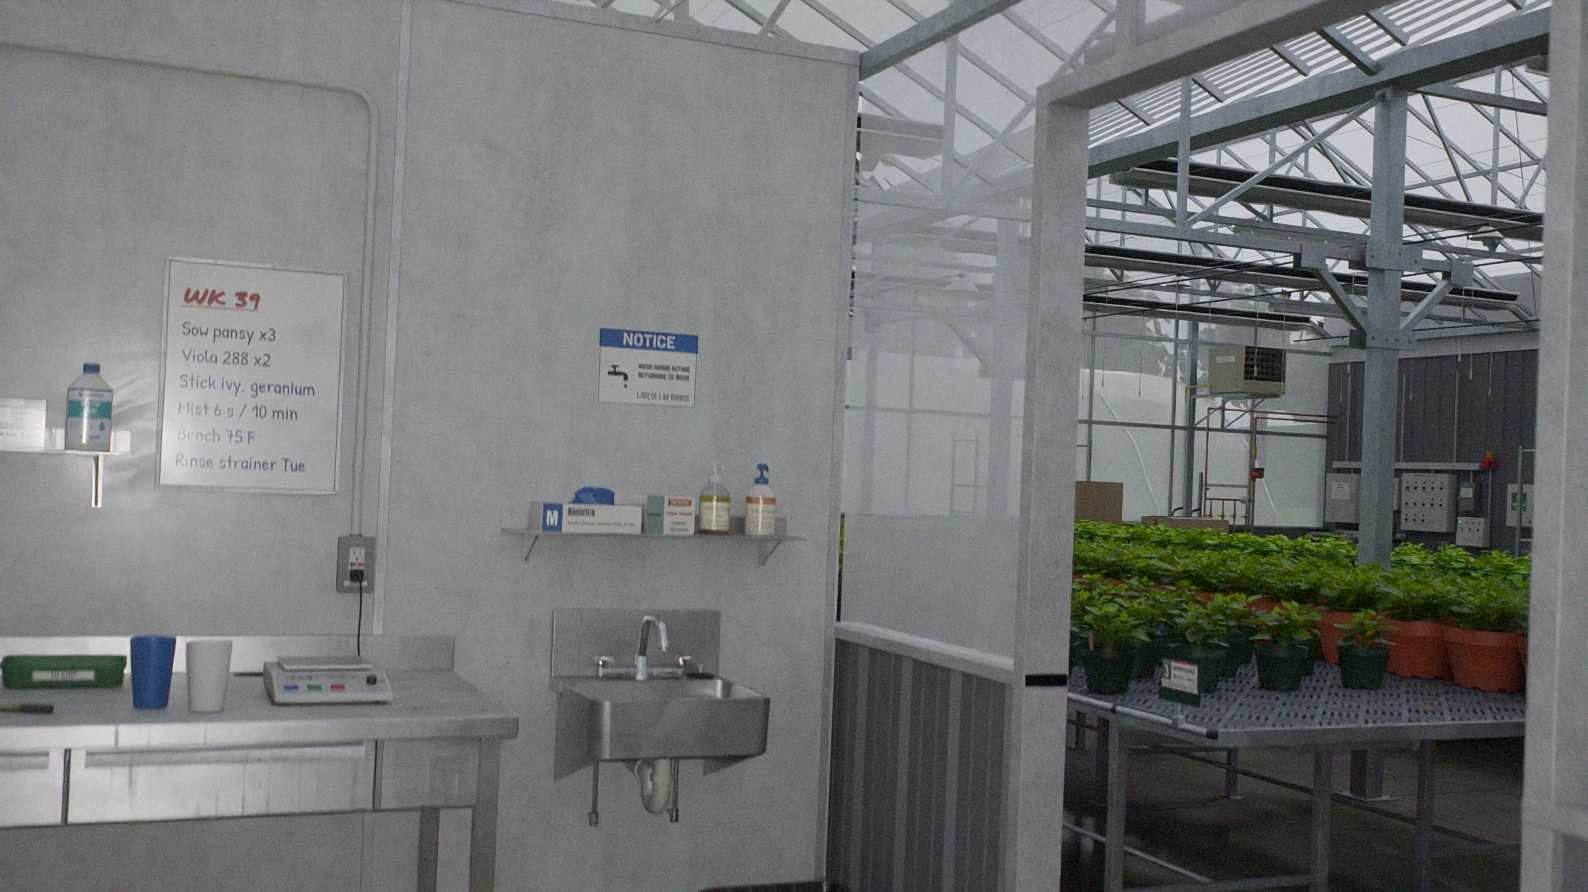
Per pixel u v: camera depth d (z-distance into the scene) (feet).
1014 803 10.171
